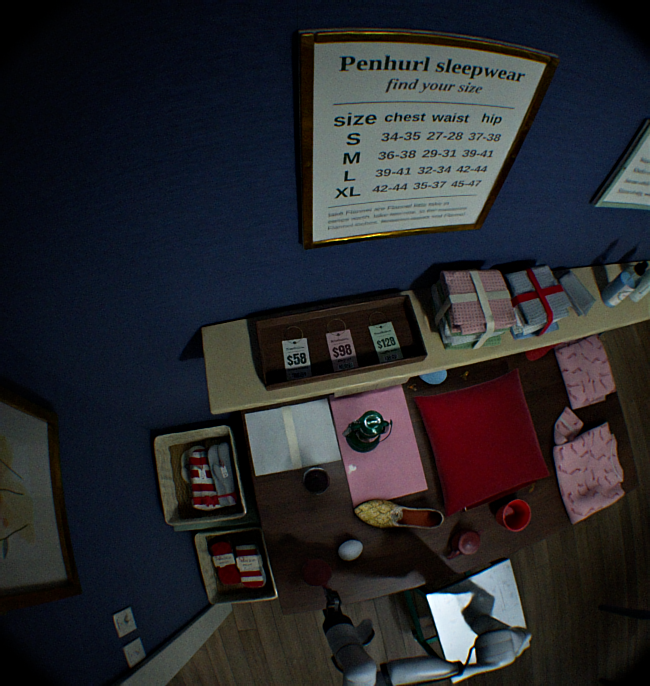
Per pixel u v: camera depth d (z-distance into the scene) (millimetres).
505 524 1135
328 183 493
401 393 1388
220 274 651
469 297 714
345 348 775
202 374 1045
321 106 374
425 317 812
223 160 431
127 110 321
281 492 1254
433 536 1211
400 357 773
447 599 1242
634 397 2327
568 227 710
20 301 544
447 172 507
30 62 210
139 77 289
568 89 374
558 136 462
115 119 325
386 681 620
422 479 1282
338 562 1175
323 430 1327
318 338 782
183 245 558
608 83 351
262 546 1674
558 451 1270
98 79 271
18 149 297
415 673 624
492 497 1196
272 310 808
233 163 440
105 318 679
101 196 419
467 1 263
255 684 1632
